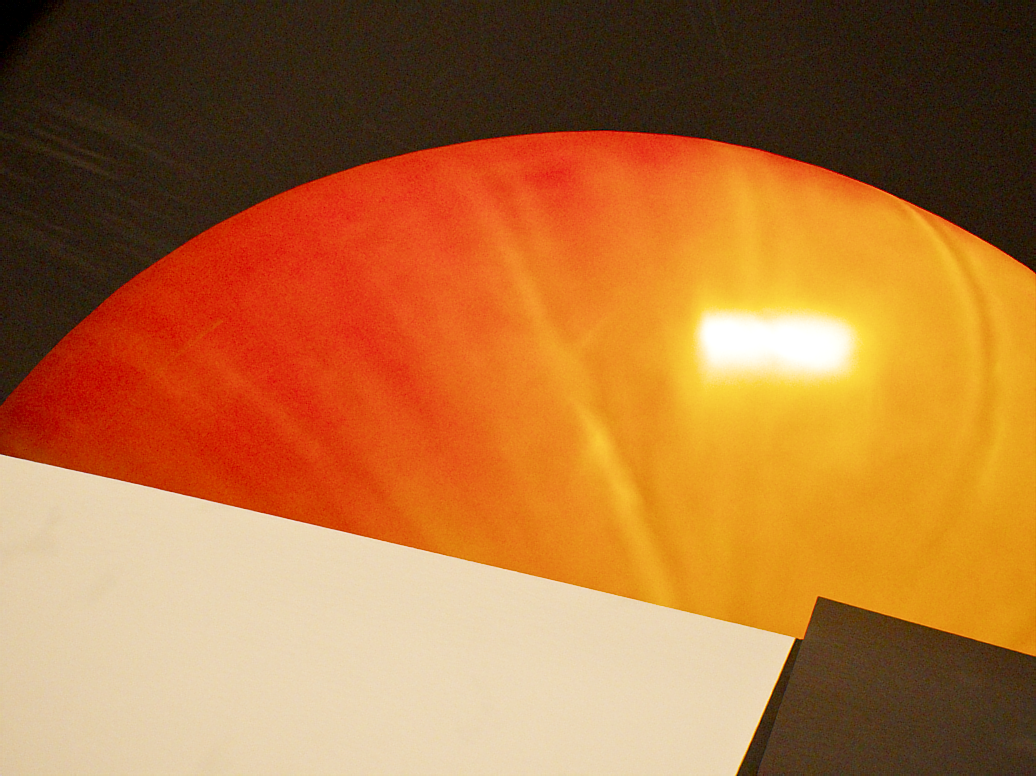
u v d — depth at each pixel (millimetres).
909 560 154
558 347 154
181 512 97
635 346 155
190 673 81
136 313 164
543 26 310
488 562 148
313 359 155
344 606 90
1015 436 160
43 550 90
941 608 153
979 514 156
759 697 91
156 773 74
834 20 296
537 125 306
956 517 156
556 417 152
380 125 314
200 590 89
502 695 85
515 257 158
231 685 81
